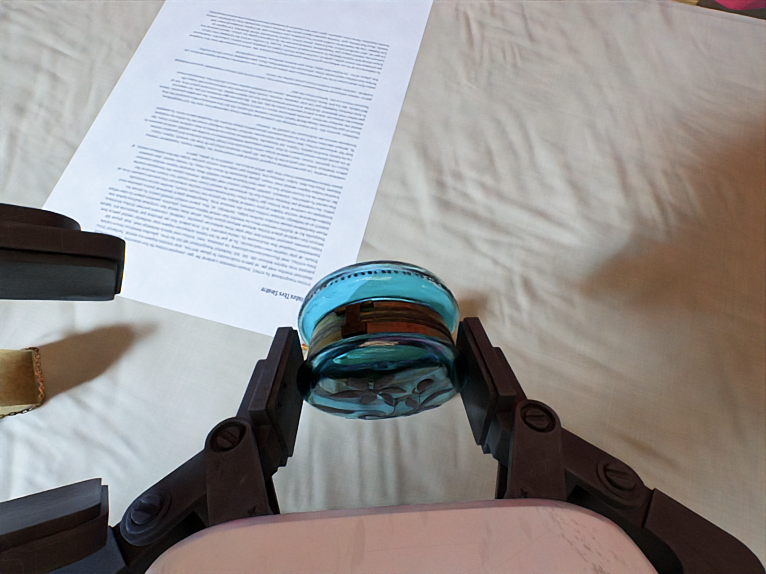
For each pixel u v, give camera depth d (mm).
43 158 304
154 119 314
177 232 282
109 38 343
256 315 261
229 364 251
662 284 265
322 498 226
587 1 351
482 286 266
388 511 65
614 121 309
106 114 316
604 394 243
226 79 327
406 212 285
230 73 329
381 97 319
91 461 234
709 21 341
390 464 232
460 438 236
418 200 288
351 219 284
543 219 282
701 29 338
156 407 244
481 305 262
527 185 291
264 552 58
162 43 340
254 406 91
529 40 337
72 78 329
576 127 307
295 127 310
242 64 332
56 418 242
